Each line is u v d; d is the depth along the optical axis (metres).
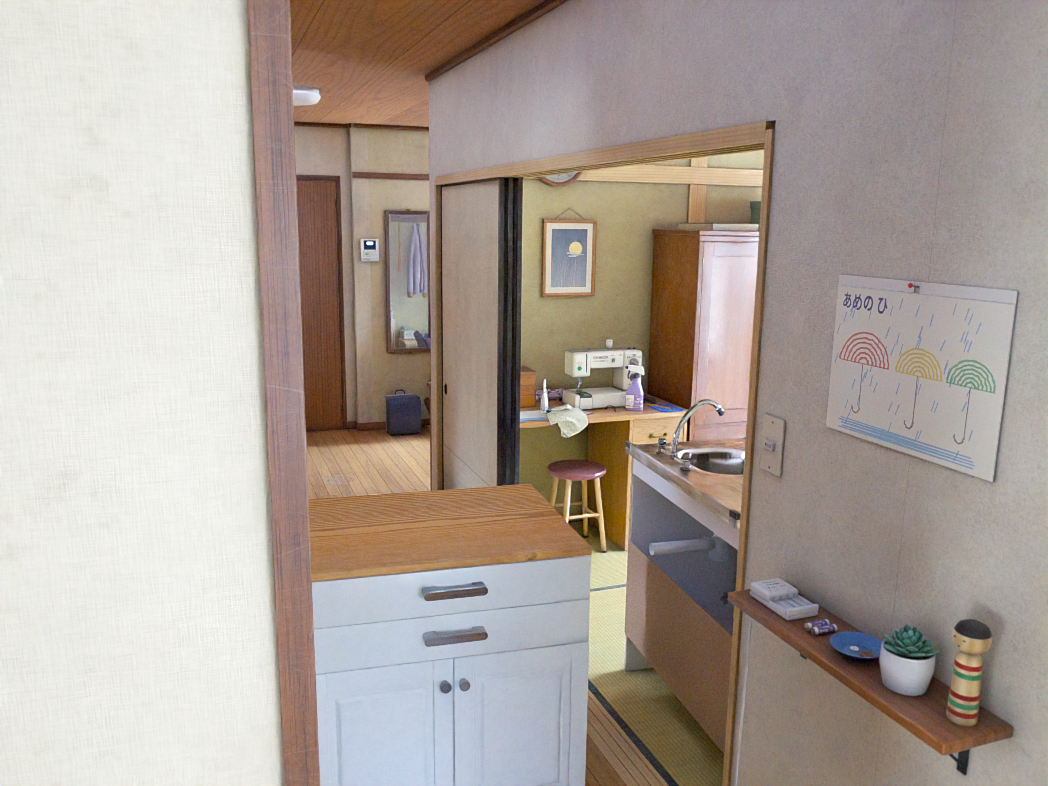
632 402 4.345
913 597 1.465
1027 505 1.248
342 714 2.236
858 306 1.544
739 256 4.374
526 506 2.681
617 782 2.593
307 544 0.523
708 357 4.424
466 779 2.373
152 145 0.459
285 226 0.483
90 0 0.436
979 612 1.338
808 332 1.683
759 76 1.779
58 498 0.476
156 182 0.463
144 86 0.452
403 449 6.331
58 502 0.476
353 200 6.511
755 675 1.918
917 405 1.427
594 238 4.574
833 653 1.503
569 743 2.442
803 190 1.672
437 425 4.452
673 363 4.578
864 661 1.472
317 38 3.396
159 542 0.499
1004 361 1.266
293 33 3.309
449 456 4.360
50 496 0.474
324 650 2.190
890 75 1.445
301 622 0.531
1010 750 1.297
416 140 6.590
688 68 2.031
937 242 1.374
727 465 3.083
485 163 3.492
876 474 1.531
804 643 1.538
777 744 1.854
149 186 0.462
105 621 0.497
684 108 2.058
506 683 2.349
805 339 1.693
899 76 1.427
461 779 2.368
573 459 4.802
